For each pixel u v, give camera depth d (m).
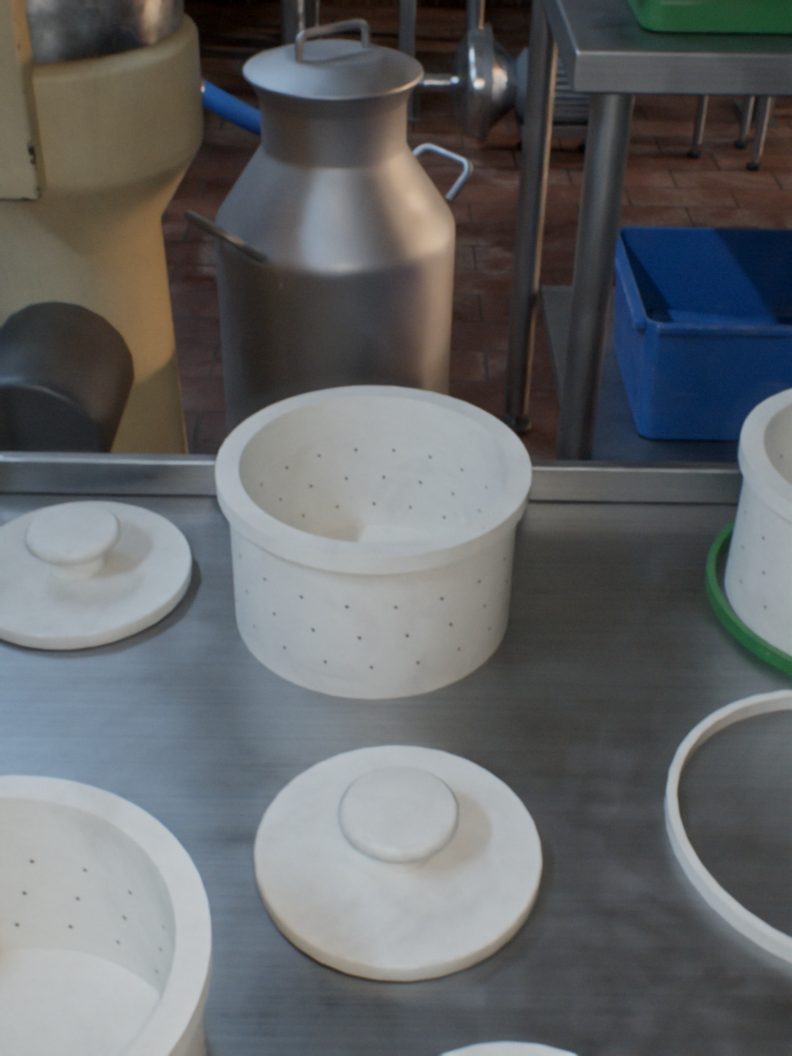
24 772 0.890
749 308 1.894
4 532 1.085
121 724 0.928
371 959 0.758
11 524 1.095
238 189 1.845
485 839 0.830
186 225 2.872
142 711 0.939
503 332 2.491
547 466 1.139
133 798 0.872
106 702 0.946
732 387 1.658
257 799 0.873
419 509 1.093
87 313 1.570
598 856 0.839
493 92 3.030
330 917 0.781
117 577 1.039
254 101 3.544
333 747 0.913
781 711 0.948
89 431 1.451
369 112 1.725
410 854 0.778
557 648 1.000
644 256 1.856
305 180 1.766
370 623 0.913
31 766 0.894
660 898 0.813
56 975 0.753
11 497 1.151
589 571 1.078
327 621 0.918
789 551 0.956
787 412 1.044
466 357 2.409
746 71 1.208
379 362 1.857
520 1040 0.733
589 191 1.306
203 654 0.989
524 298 2.054
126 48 1.407
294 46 1.794
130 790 0.878
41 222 1.482
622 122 1.262
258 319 1.841
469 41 3.026
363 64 1.734
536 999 0.754
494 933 0.773
